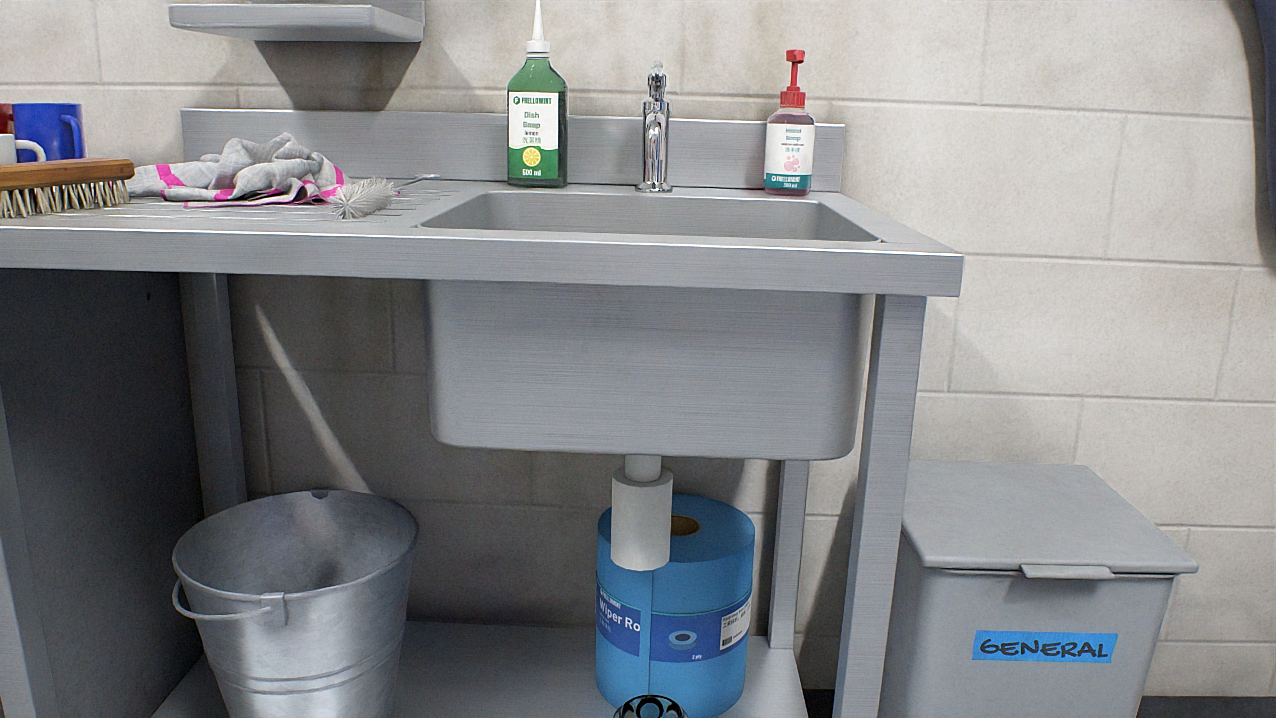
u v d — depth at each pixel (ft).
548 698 4.038
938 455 4.391
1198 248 4.094
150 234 2.379
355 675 3.479
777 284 2.370
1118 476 4.396
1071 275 4.144
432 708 3.940
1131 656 3.416
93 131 4.089
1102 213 4.066
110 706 3.769
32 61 4.012
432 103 4.022
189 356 4.362
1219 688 4.697
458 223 3.120
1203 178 4.011
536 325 2.583
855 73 3.940
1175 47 3.868
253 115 4.009
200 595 3.256
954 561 3.286
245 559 3.909
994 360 4.260
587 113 4.016
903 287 2.363
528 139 3.744
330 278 4.242
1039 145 3.997
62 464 3.427
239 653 3.307
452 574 4.629
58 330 3.380
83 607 3.576
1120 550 3.360
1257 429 4.314
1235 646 4.628
